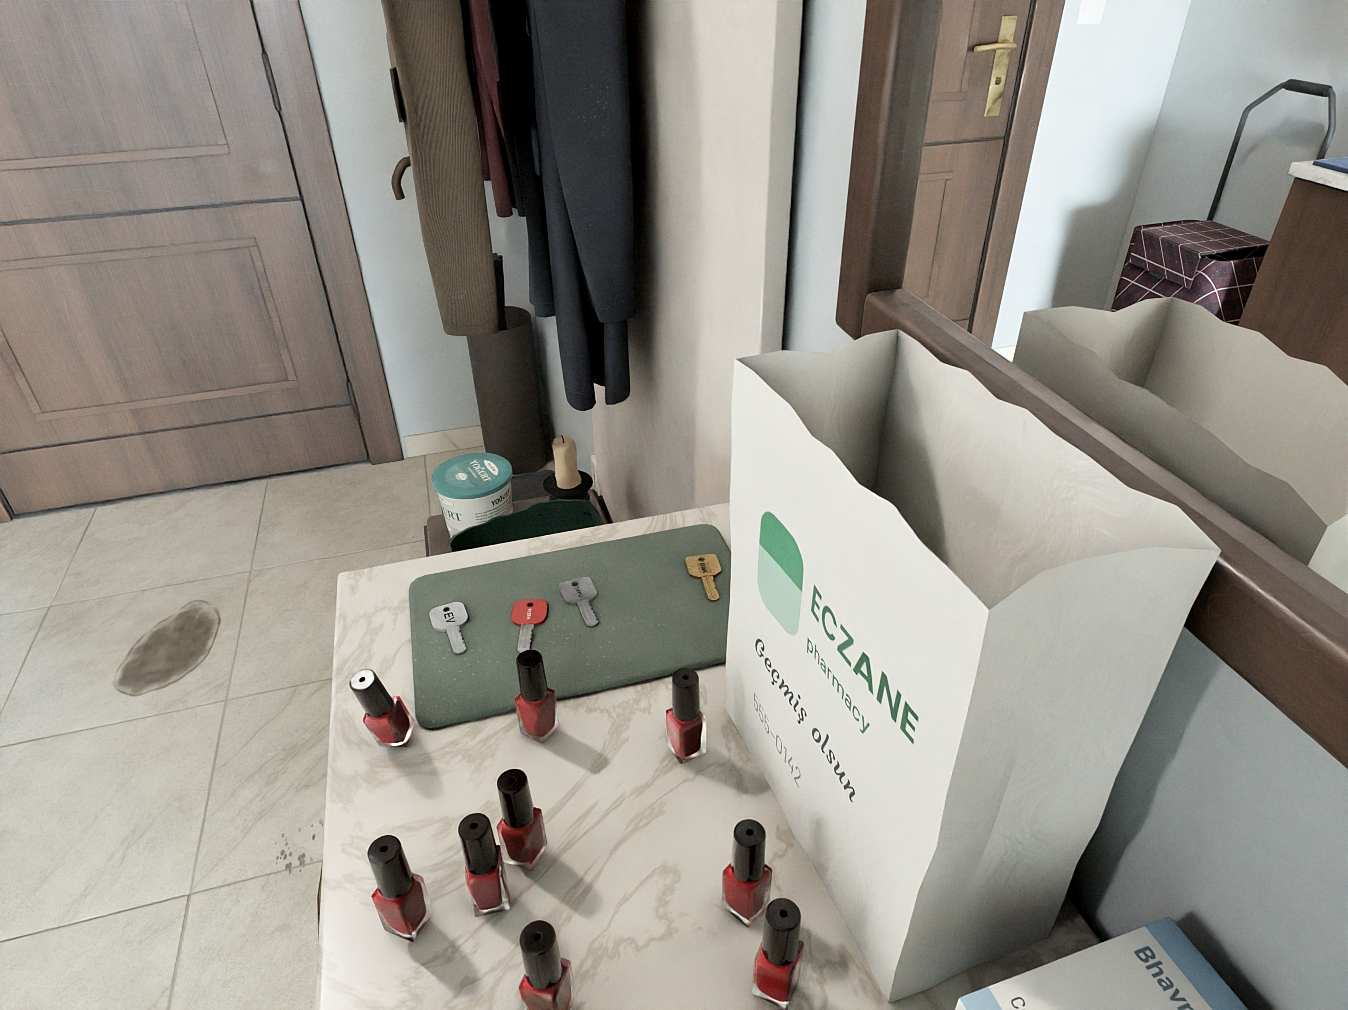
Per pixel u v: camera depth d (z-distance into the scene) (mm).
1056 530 342
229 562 2191
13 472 2300
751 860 386
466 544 1105
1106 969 330
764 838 384
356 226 2206
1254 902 327
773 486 384
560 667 551
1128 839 390
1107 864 407
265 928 1392
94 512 2388
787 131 575
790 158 586
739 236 660
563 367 989
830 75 536
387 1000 387
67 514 2380
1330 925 296
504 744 507
